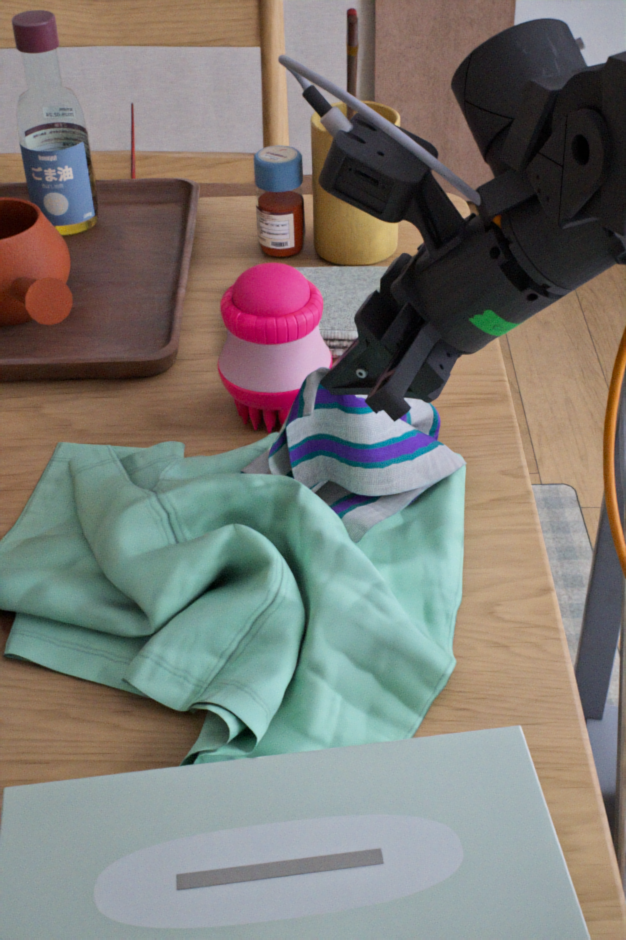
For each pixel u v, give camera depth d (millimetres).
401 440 712
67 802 517
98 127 2503
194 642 622
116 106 2474
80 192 974
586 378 2064
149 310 905
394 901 477
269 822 506
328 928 469
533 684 625
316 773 525
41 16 905
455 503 716
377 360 657
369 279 904
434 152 599
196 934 468
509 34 556
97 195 1045
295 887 482
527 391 2039
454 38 2346
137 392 835
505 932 465
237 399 779
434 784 519
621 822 631
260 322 736
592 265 560
